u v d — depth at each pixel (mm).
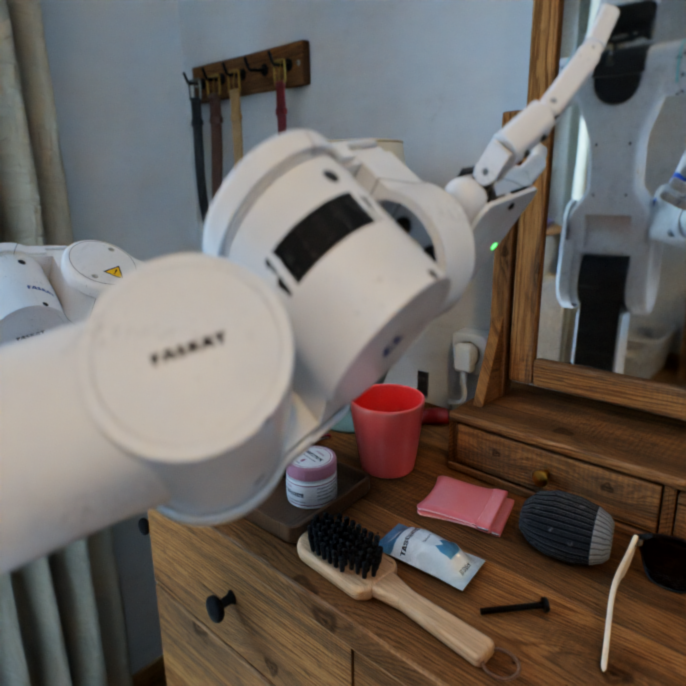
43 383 191
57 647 1143
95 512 202
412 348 1049
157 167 1349
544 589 558
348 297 223
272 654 652
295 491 686
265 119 1200
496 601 544
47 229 1050
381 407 824
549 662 475
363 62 1001
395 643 498
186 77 1249
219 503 242
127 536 1442
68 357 197
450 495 693
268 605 638
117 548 1426
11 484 182
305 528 635
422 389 1048
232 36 1219
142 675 1530
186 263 216
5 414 185
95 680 1231
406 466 762
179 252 1426
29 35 964
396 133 982
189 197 1424
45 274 629
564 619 520
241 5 1182
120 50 1243
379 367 269
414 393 796
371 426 735
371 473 769
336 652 567
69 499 191
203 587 738
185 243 1435
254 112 1219
